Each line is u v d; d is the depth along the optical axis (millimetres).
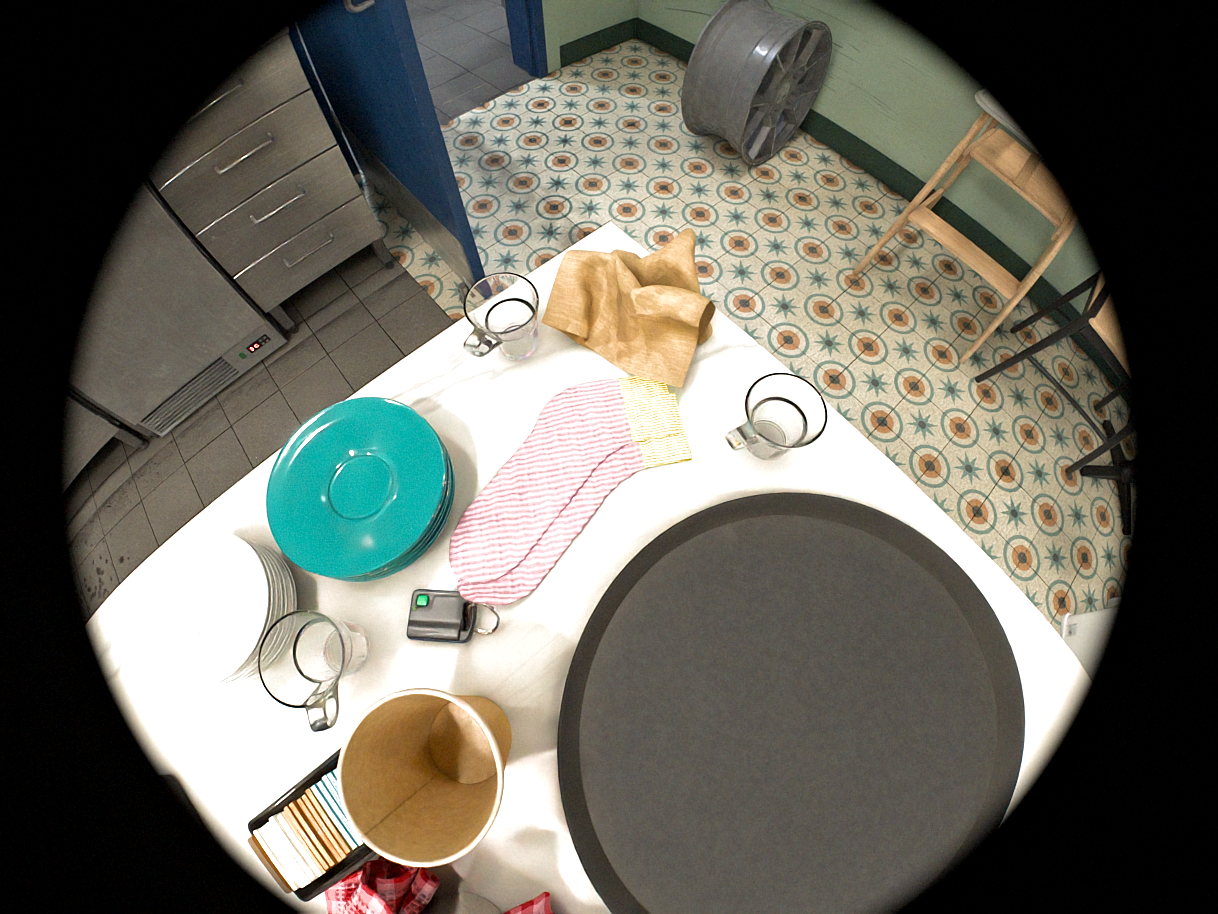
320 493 352
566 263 410
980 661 334
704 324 415
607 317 433
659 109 1986
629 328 406
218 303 1230
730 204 1760
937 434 1412
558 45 2013
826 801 304
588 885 291
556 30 1942
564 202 1764
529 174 1826
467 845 212
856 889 280
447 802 277
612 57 2158
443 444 380
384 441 365
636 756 318
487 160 1860
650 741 321
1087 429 1419
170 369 1250
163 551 373
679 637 346
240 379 1500
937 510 383
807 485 392
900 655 339
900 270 1650
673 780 312
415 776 284
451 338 446
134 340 1102
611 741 322
